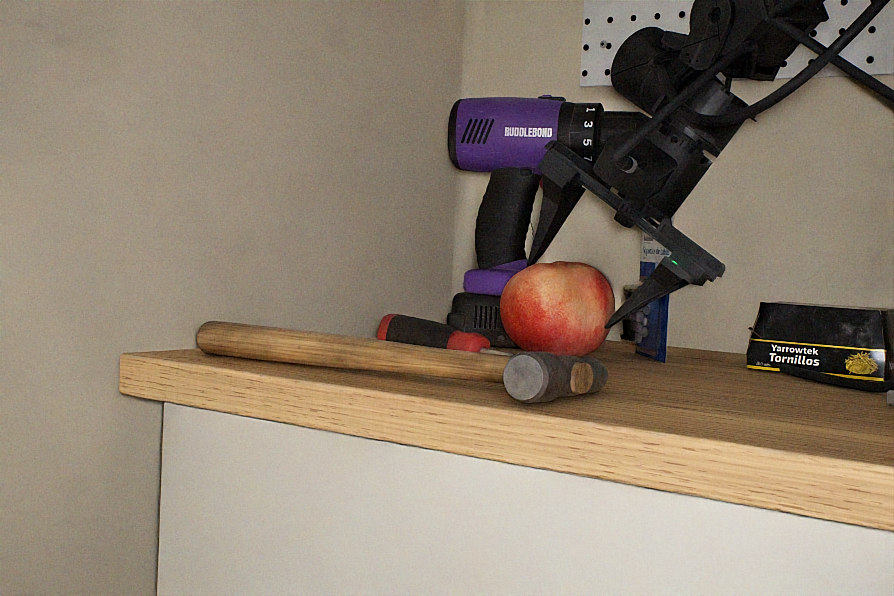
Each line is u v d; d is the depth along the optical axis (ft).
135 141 3.119
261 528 2.717
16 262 2.862
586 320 3.132
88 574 3.091
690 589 2.100
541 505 2.279
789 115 3.596
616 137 2.887
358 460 2.545
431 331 3.012
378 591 2.517
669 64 3.076
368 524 2.531
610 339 3.961
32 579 2.956
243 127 3.420
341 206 3.777
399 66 3.961
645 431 2.065
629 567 2.170
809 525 1.974
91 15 2.984
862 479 1.844
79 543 3.062
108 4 3.023
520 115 3.462
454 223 4.265
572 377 2.385
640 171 2.813
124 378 2.871
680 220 3.808
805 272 3.573
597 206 3.983
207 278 3.349
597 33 3.900
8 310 2.853
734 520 2.051
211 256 3.356
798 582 1.986
